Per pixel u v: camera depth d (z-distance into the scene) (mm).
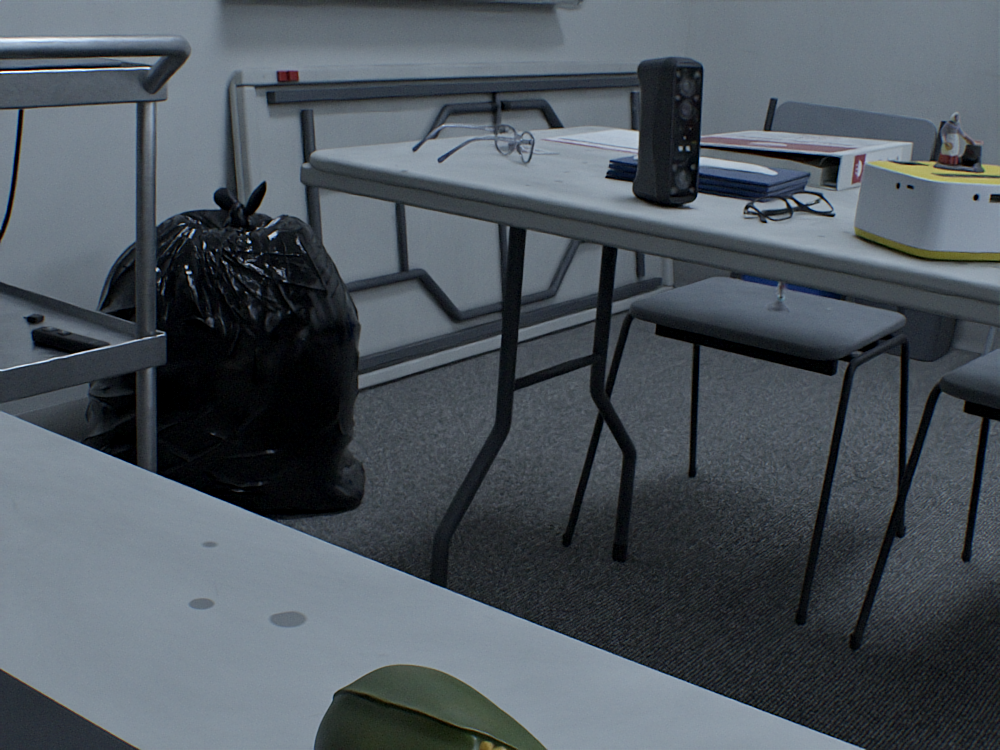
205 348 2340
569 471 2853
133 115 2703
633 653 2103
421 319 3441
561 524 2576
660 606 2269
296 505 2492
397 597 574
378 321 3308
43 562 577
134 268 2362
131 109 2696
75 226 2649
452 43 3476
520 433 3062
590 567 2399
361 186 1776
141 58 2687
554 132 2262
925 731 1932
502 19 3625
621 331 2439
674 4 4345
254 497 2466
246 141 2887
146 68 1588
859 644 2159
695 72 1575
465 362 3572
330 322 2422
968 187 1390
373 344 3299
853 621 2264
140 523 625
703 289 2544
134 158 2730
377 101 3241
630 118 4186
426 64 3380
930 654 2166
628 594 2304
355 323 2508
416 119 3363
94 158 2649
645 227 1539
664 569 2413
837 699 2006
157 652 512
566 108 3896
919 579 2447
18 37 1363
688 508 2702
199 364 2346
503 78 3641
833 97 4207
